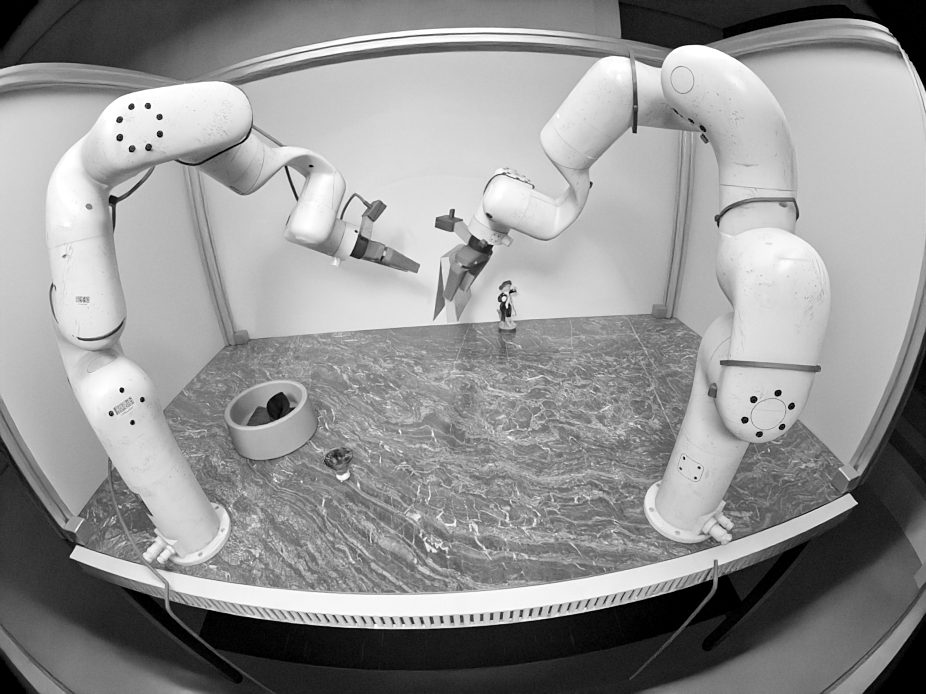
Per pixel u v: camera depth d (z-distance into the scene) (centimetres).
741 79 21.6
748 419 28.5
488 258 78.5
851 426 47.2
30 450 38.9
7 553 87.5
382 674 85.6
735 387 28.6
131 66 83.0
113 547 43.2
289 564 45.4
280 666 85.0
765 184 25.5
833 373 52.5
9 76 19.0
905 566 64.1
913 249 29.9
